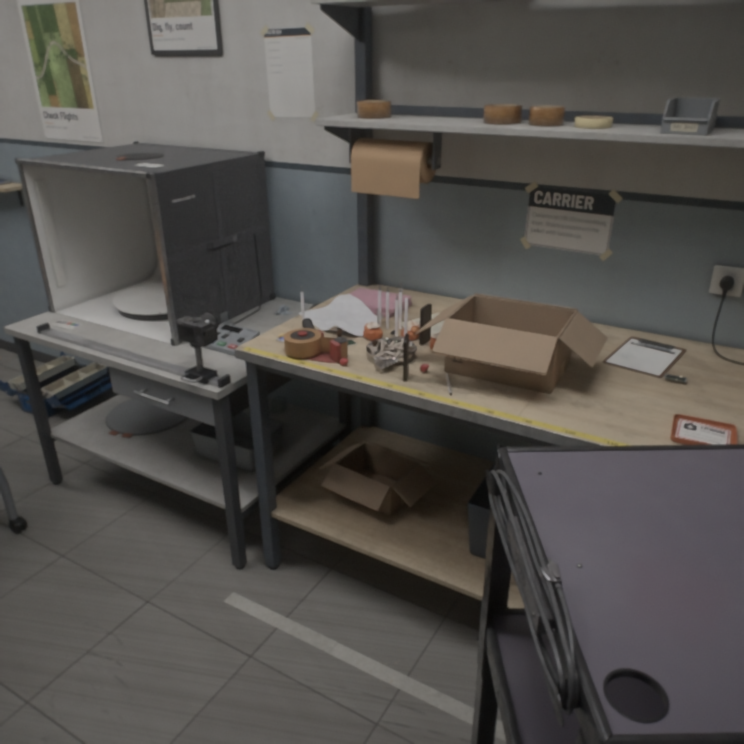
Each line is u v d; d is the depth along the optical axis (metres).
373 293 2.383
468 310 1.942
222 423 2.146
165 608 2.251
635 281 2.082
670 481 1.087
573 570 0.902
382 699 1.928
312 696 1.940
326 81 2.374
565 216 2.117
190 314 2.439
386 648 2.093
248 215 2.596
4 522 2.673
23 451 3.151
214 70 2.605
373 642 2.114
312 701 1.925
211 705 1.915
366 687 1.965
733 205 1.868
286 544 2.538
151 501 2.790
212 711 1.898
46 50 3.038
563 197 2.099
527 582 0.892
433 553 2.106
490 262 2.309
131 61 2.806
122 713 1.895
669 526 0.984
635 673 0.754
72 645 2.114
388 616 2.211
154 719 1.877
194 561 2.459
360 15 2.162
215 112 2.679
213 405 2.135
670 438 1.526
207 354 2.331
